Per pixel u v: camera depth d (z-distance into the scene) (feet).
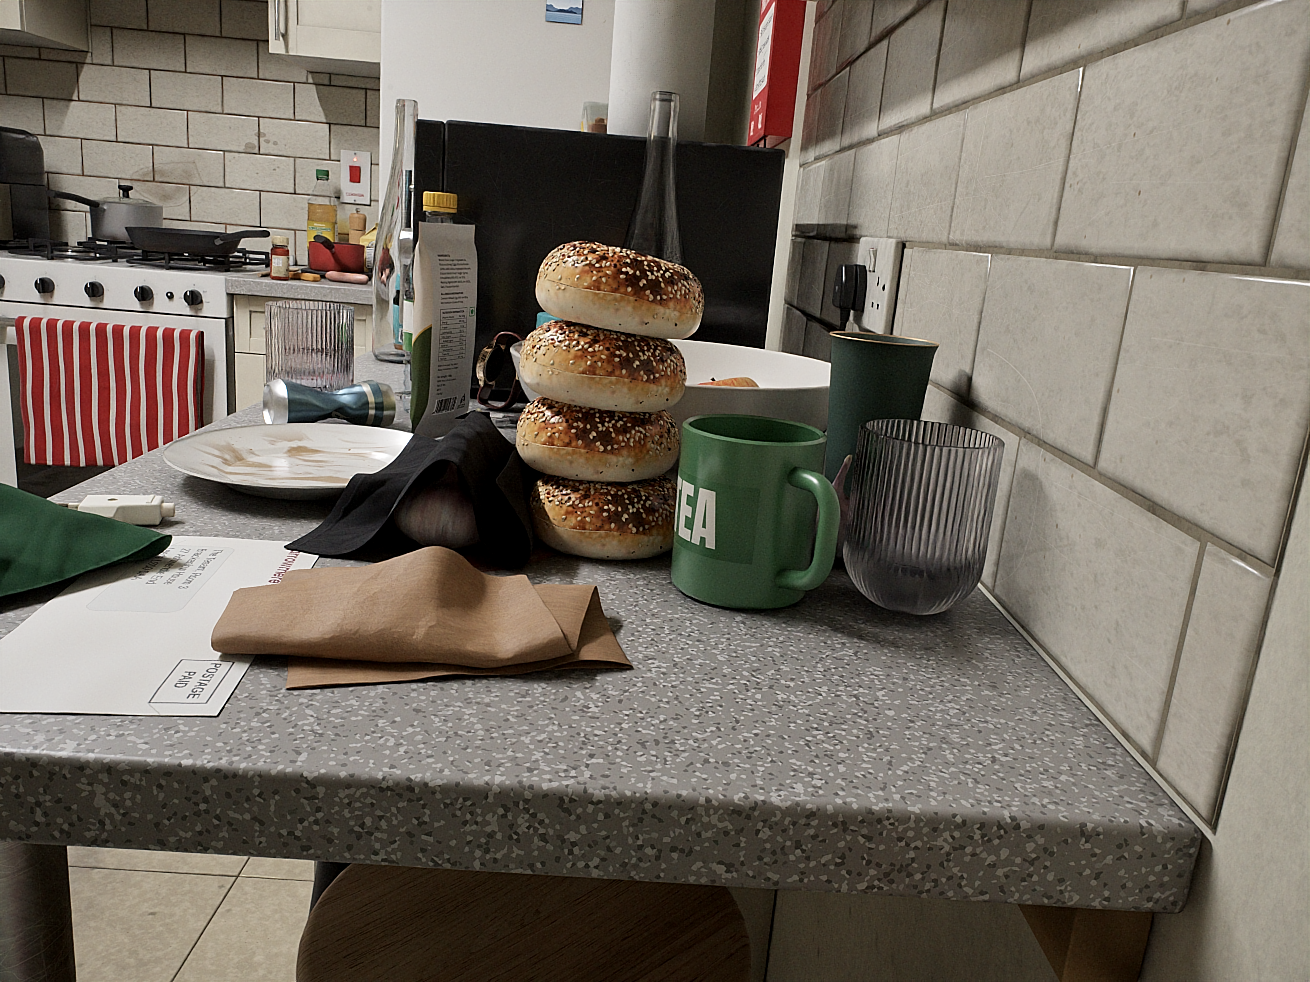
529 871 1.243
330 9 8.348
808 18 5.234
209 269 8.093
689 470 1.830
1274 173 1.209
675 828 1.230
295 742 1.268
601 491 2.017
